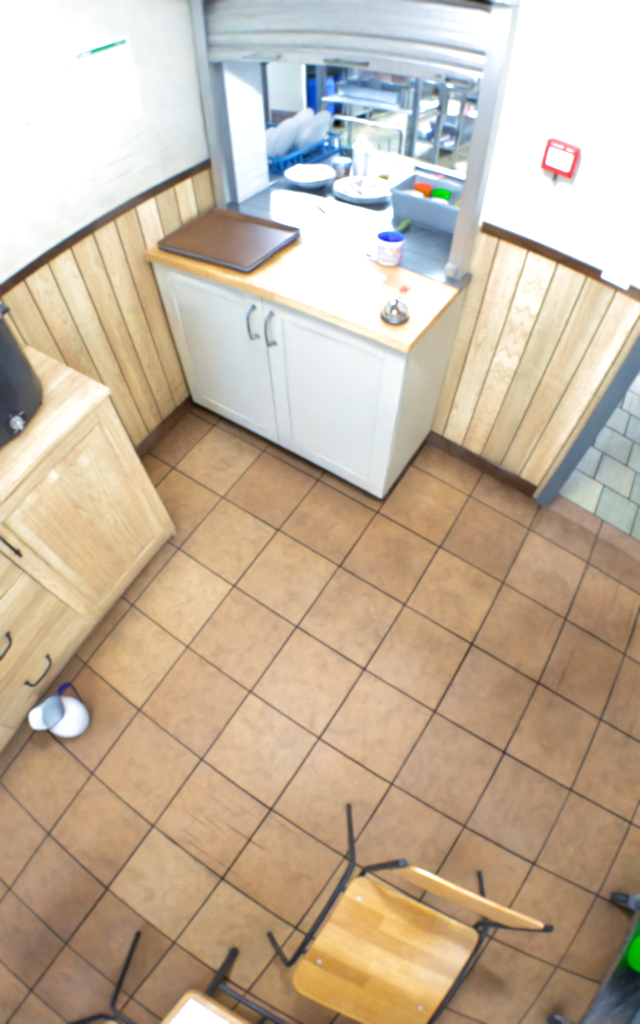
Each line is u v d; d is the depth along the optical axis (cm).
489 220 124.5
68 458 126.8
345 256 146.4
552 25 65.5
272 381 178.0
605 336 132.2
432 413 203.1
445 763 161.9
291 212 162.6
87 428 126.9
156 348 191.6
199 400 221.9
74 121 99.9
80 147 107.9
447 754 163.4
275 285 138.4
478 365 173.0
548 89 82.2
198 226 155.0
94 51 85.9
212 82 122.1
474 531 204.3
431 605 189.3
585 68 71.7
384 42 87.0
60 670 175.0
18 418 112.3
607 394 147.0
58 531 136.7
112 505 154.1
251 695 173.4
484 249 133.6
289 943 133.6
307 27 90.2
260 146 156.3
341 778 160.1
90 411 123.1
